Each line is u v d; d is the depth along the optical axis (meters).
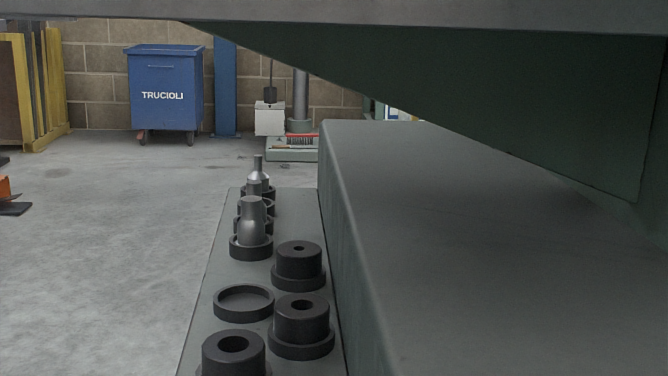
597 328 0.347
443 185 0.603
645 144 0.482
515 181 0.625
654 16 0.262
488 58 0.453
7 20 2.942
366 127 0.857
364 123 0.884
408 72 0.452
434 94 0.458
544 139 0.475
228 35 0.435
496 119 0.467
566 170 0.483
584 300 0.380
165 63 3.826
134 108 3.892
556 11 0.259
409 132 0.835
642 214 0.490
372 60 0.448
